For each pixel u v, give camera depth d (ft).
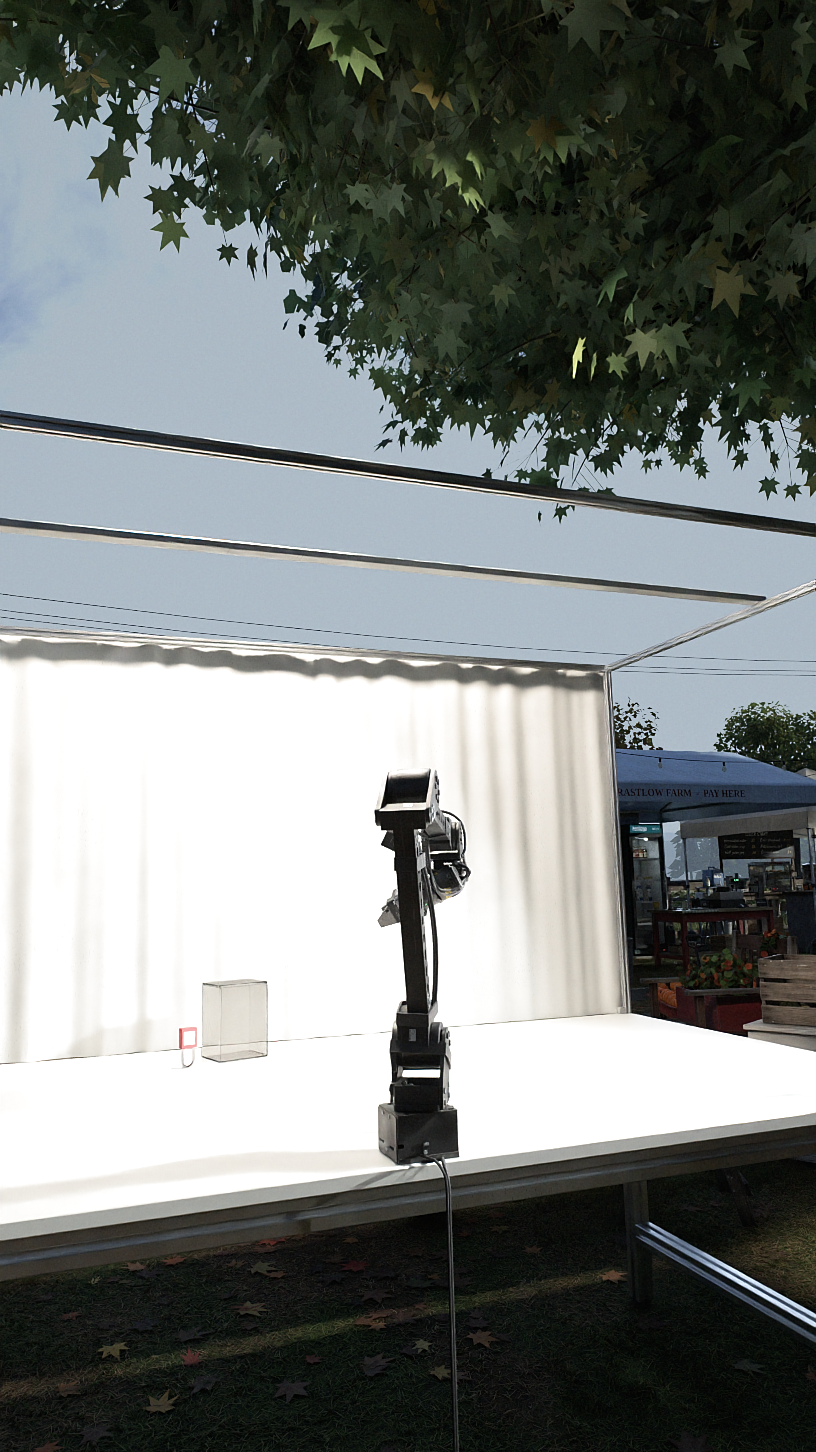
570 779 9.438
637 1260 8.634
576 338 10.287
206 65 6.338
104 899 7.716
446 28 5.554
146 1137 5.013
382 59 5.990
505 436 11.851
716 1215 10.892
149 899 7.832
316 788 8.524
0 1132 5.196
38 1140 5.008
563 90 5.954
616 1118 5.166
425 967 4.680
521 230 8.896
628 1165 4.841
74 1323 8.568
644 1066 6.568
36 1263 3.822
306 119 6.195
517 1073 6.435
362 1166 4.402
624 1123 5.057
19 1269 3.798
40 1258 3.838
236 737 8.328
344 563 6.414
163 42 5.446
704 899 41.135
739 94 7.404
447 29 5.563
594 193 8.648
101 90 8.374
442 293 8.912
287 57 6.529
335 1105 5.632
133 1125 5.275
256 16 4.897
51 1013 7.473
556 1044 7.529
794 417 12.168
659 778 36.851
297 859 8.342
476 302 10.667
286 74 6.694
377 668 8.899
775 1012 13.163
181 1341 8.175
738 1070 6.358
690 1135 4.915
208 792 8.173
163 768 8.060
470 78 5.555
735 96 6.772
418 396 10.802
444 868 6.004
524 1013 8.866
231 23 6.265
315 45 5.087
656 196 8.023
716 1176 11.751
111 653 8.057
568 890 9.227
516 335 10.453
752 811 43.310
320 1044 7.803
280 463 4.741
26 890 7.530
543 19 6.491
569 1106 5.465
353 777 8.647
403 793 4.751
